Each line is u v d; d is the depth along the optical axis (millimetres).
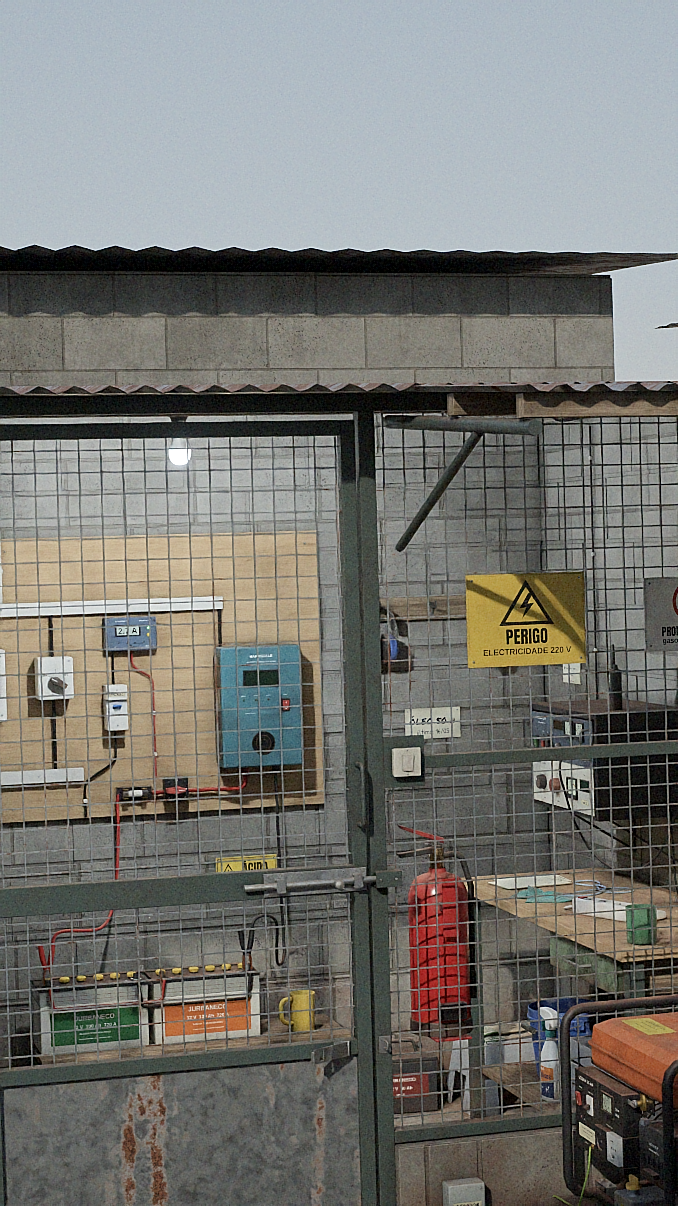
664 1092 4551
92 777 6850
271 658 6909
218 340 8711
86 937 6889
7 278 8481
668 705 6335
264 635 7010
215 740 6961
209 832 6989
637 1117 4851
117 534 6896
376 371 8891
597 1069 5087
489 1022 7256
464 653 7214
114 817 6906
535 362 9077
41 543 6812
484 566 7229
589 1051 6006
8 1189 4912
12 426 4879
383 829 5127
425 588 7176
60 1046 6604
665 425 6300
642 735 6133
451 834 7211
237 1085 5054
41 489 6828
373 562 5112
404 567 7155
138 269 9559
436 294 8956
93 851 6889
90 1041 6629
